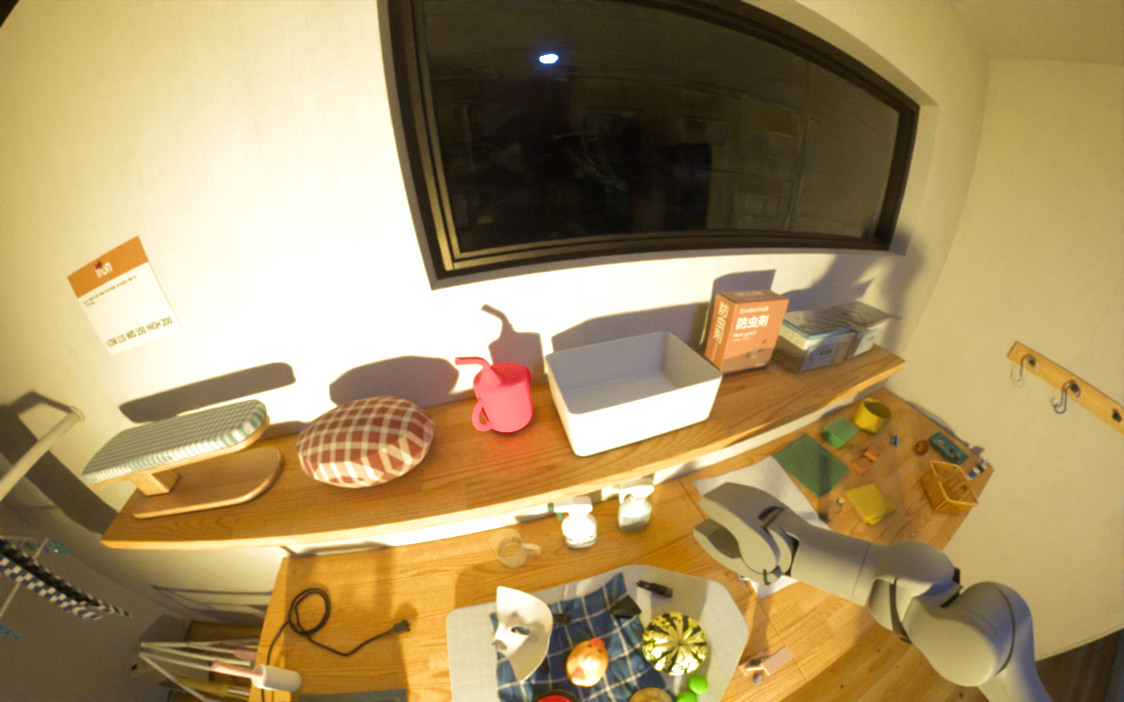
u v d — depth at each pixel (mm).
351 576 561
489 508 299
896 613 138
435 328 380
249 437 256
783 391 429
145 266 183
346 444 276
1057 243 313
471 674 393
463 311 380
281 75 159
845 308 503
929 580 130
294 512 271
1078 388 297
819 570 210
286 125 191
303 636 411
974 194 522
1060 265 321
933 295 782
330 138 218
